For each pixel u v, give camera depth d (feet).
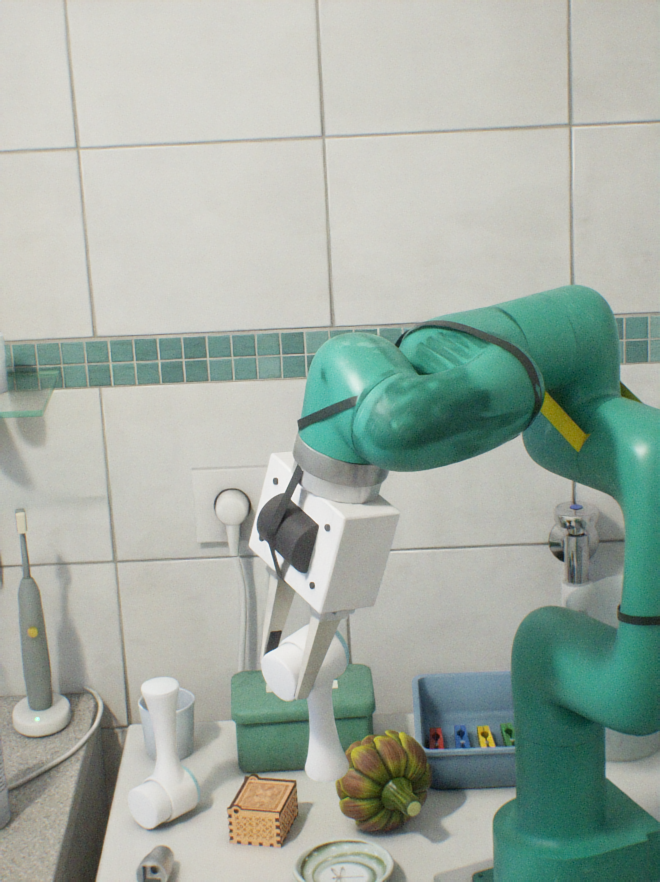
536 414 5.428
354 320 7.350
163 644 7.779
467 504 7.581
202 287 7.315
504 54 7.033
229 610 7.730
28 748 7.446
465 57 7.037
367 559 5.429
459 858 6.683
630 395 5.874
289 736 7.212
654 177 7.170
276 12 6.992
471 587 7.691
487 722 7.510
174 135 7.135
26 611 7.438
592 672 5.792
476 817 6.915
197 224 7.240
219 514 7.493
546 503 7.578
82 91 7.086
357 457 5.319
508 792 7.058
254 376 7.423
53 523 7.620
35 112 7.113
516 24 6.999
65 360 7.409
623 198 7.195
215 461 7.533
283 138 7.142
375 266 7.284
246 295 7.324
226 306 7.338
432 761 7.031
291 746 7.225
